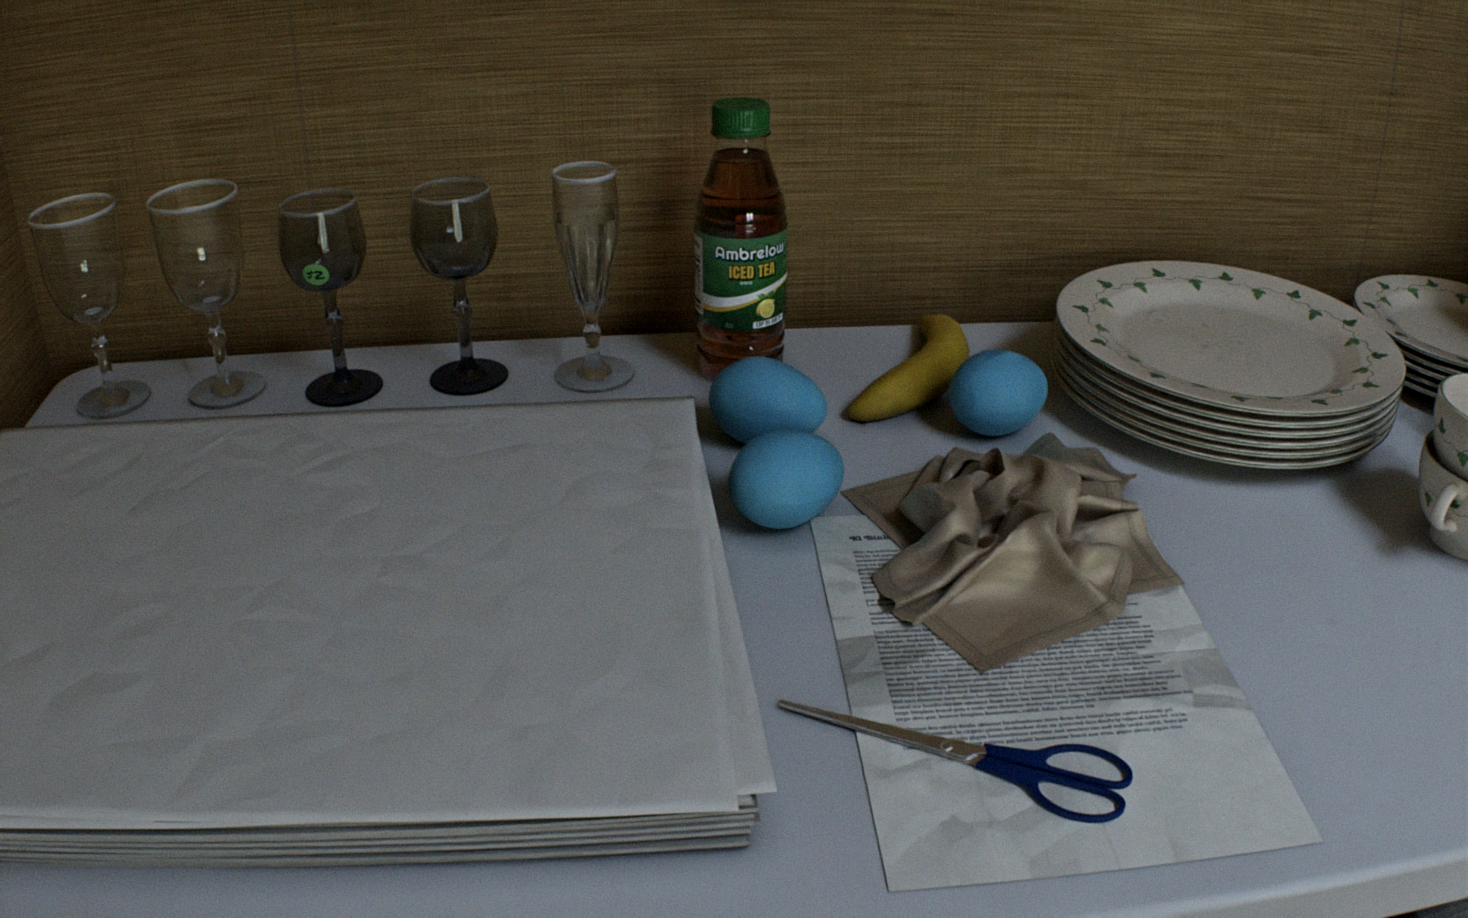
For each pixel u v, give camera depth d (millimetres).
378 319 1022
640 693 596
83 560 689
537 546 703
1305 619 683
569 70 930
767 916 517
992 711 625
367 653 621
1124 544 744
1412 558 732
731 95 950
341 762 553
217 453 795
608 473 770
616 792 540
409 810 529
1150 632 677
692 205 994
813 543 758
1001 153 989
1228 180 1012
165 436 816
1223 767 583
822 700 637
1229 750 593
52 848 518
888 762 596
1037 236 1028
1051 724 616
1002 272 1043
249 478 768
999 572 702
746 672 610
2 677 596
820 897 526
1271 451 787
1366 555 737
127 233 962
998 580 704
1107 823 556
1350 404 779
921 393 885
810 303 1045
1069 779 576
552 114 947
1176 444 812
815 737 613
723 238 873
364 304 1014
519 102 940
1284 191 1019
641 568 685
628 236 1003
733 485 747
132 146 926
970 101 965
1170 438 807
